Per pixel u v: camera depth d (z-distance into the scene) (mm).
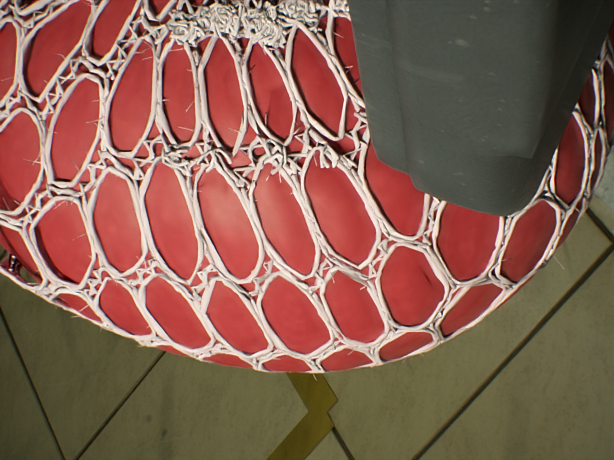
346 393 1721
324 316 127
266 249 123
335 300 126
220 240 123
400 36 85
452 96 88
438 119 92
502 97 86
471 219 127
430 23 82
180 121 121
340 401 1725
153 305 129
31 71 127
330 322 128
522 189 104
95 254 128
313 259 124
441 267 127
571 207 137
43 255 134
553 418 1511
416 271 127
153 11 123
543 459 1508
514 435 1540
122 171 123
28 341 2193
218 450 1849
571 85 107
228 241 123
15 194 132
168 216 123
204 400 1890
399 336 133
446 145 95
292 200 121
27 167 129
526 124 88
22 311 2223
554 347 1532
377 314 129
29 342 2191
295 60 120
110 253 127
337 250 124
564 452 1492
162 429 1933
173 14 121
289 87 120
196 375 1912
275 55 120
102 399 2036
